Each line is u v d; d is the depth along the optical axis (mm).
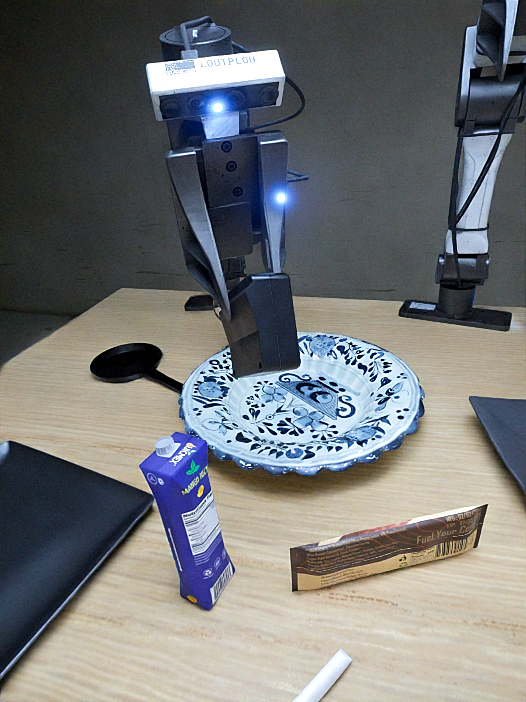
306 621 382
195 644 373
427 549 402
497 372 689
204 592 388
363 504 487
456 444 557
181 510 345
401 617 379
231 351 349
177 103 292
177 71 287
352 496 498
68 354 862
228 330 345
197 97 291
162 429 632
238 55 295
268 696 336
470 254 768
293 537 457
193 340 872
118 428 643
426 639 362
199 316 972
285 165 320
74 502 511
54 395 735
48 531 475
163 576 430
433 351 761
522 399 569
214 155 319
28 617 396
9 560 447
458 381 677
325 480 522
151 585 423
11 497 525
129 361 814
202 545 366
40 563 442
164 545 461
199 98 292
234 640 373
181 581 387
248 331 307
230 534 467
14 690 353
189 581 380
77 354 859
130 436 624
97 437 628
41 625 380
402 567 418
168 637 380
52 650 378
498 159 658
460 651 352
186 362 797
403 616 379
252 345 304
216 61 292
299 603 396
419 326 846
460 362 723
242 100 302
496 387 655
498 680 333
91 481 532
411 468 528
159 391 720
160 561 445
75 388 749
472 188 690
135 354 836
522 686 328
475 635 361
